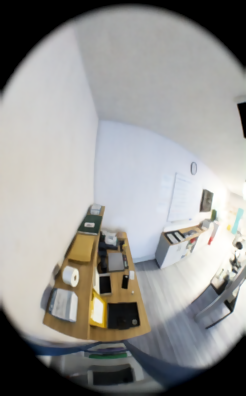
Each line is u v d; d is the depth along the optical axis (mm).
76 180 607
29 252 117
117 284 707
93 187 1261
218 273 679
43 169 213
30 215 149
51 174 277
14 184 71
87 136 703
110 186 1344
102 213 1043
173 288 1251
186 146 1353
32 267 112
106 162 1228
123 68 273
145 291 1264
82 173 733
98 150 1146
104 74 309
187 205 1878
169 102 531
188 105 451
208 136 685
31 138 108
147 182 1470
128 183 1399
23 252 88
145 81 376
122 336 264
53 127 212
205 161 1562
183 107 509
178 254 1732
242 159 412
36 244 164
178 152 1446
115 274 814
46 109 127
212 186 2094
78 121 439
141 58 186
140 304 534
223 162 987
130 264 974
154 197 1583
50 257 240
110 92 518
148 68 254
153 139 1281
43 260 186
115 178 1328
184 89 314
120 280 756
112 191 1373
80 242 511
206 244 2413
